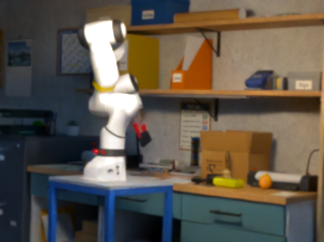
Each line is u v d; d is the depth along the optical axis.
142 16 4.073
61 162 4.352
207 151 3.682
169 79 4.239
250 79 3.590
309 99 3.622
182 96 3.805
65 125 4.845
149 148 4.338
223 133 3.586
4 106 5.294
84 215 4.451
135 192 2.980
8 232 4.222
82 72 4.729
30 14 5.106
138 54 4.117
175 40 4.212
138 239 3.896
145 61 4.167
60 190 3.945
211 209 3.259
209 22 3.721
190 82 3.860
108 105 3.097
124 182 3.035
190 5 4.141
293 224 3.049
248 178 3.416
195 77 3.892
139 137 3.385
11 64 5.207
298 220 3.082
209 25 3.725
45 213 4.194
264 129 3.797
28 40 5.081
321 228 3.147
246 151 3.521
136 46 4.101
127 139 4.461
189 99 4.137
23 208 4.141
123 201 3.627
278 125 3.741
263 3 3.811
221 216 3.221
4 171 4.254
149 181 3.112
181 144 4.162
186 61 3.846
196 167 3.922
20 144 4.157
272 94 3.417
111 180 3.050
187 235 3.349
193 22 3.791
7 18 5.282
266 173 3.374
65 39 4.844
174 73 3.858
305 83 3.347
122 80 3.402
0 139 4.284
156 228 4.116
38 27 5.045
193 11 4.125
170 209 3.135
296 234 3.072
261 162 3.622
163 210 3.449
